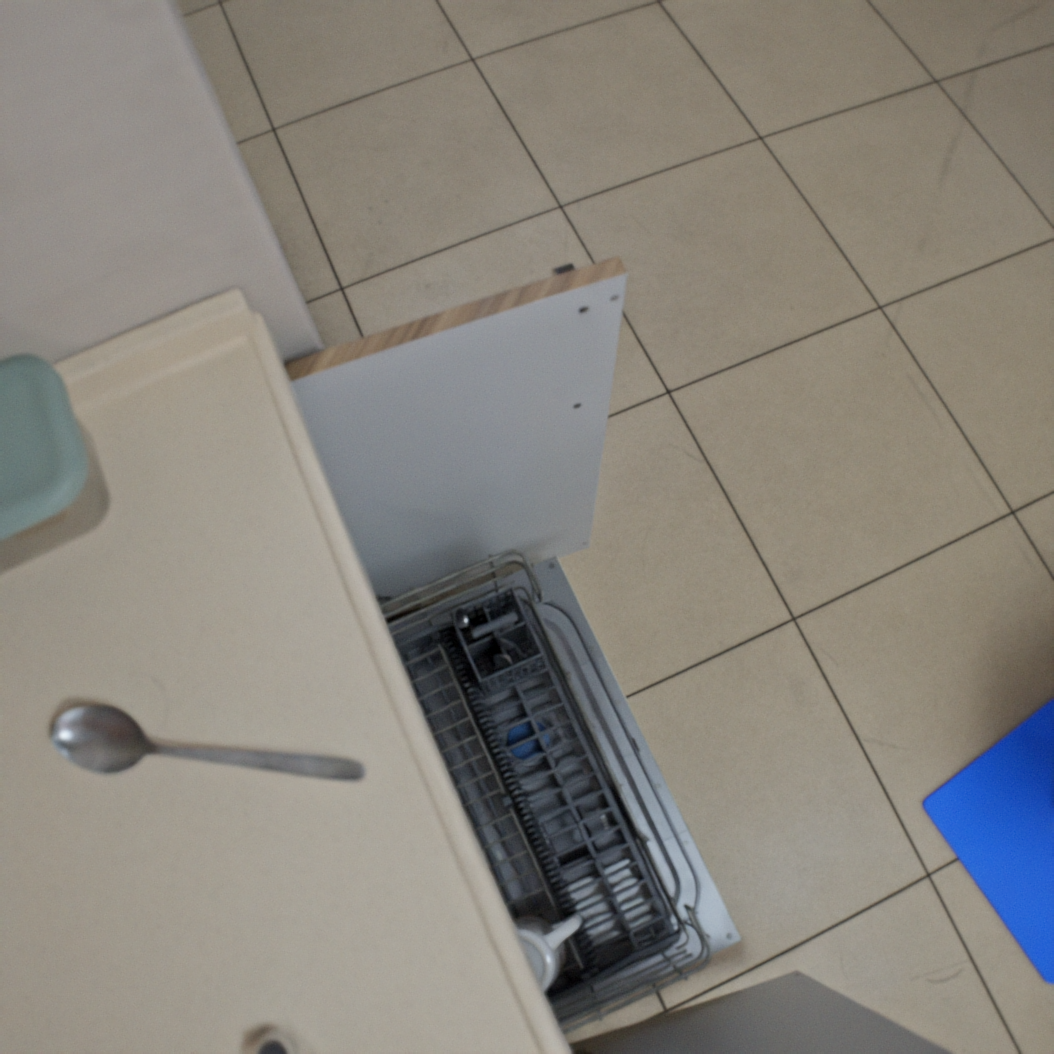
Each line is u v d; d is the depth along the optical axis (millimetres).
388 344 670
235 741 534
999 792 1345
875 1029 804
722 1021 1010
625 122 1794
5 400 525
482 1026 480
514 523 1130
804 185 1737
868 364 1602
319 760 525
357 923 499
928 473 1531
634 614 1458
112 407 610
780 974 1274
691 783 1369
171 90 443
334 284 1673
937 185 1737
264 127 1808
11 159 435
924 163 1756
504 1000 485
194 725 537
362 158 1773
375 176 1757
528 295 682
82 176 465
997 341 1617
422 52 1870
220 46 1893
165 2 398
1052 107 1809
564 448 965
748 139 1777
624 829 1070
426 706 1130
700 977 1276
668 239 1695
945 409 1571
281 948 495
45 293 529
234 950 494
